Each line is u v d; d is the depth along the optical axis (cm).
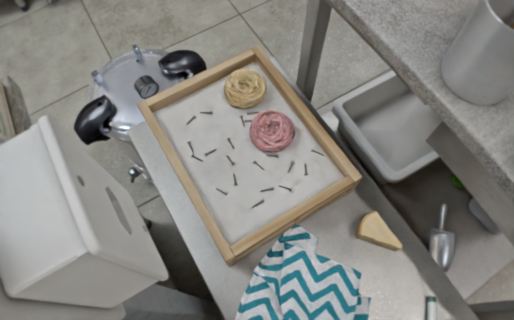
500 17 46.2
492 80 43.5
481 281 104.1
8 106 54.7
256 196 69.1
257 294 67.3
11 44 173.3
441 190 116.1
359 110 123.8
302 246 70.5
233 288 68.0
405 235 71.5
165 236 132.6
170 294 53.6
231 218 67.4
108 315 23.4
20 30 177.1
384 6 56.4
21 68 166.6
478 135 46.8
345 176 67.6
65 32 175.1
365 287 67.7
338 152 69.5
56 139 16.1
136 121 100.3
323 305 65.7
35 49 171.3
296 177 70.5
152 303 41.5
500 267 105.5
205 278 68.8
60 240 14.3
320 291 67.1
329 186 66.8
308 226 72.6
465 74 45.7
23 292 13.9
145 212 136.5
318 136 71.6
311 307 65.1
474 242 108.9
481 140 46.5
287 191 69.4
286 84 76.2
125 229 19.7
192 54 108.6
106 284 18.8
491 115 48.0
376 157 104.9
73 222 14.7
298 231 71.9
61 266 14.0
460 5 56.6
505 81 43.1
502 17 46.1
